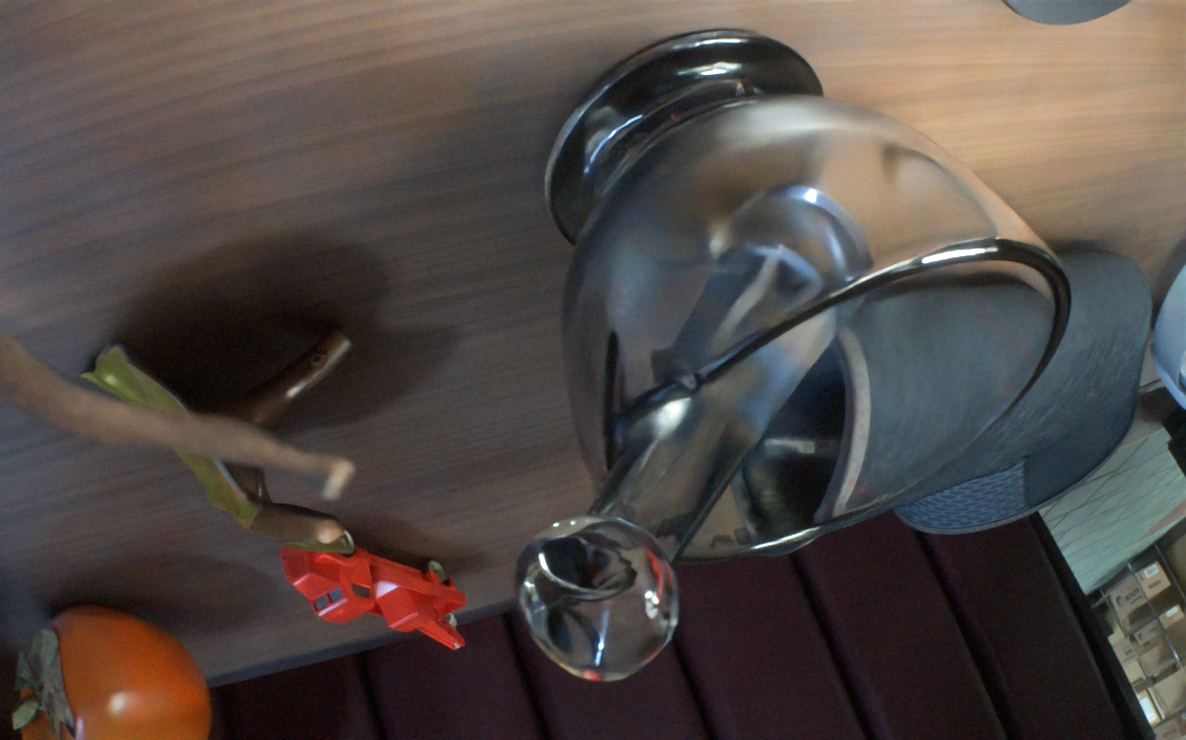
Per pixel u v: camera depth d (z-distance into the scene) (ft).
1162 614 24.407
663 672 2.869
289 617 1.198
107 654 0.872
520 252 0.761
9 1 0.392
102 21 0.439
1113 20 0.747
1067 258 0.979
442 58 0.570
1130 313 0.956
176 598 1.042
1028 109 0.828
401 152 0.624
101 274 0.598
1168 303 1.222
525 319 0.840
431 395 0.885
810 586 3.120
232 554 1.001
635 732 2.757
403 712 2.707
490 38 0.570
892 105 0.762
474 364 0.869
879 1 0.651
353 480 0.963
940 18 0.685
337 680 2.731
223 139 0.552
